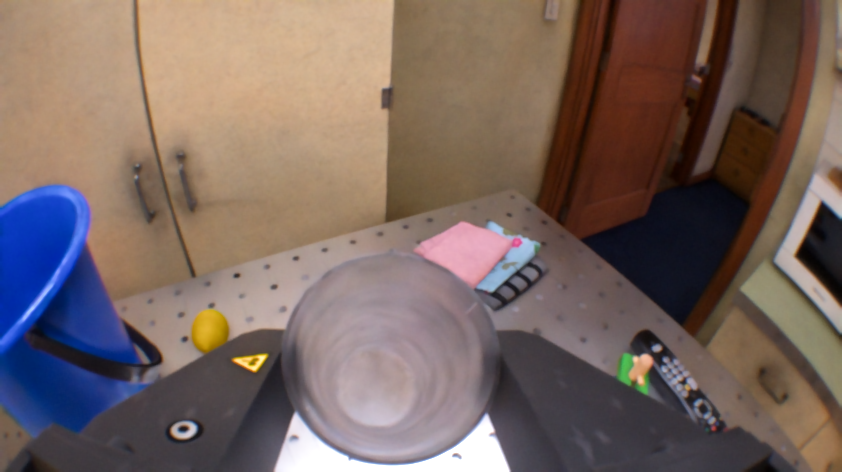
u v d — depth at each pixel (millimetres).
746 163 2826
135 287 675
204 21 494
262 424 81
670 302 1884
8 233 286
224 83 569
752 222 1039
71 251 239
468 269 627
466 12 1268
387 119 760
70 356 213
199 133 594
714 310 1252
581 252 730
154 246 656
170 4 448
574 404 79
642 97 1798
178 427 62
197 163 620
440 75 1376
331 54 631
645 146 2080
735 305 673
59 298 228
